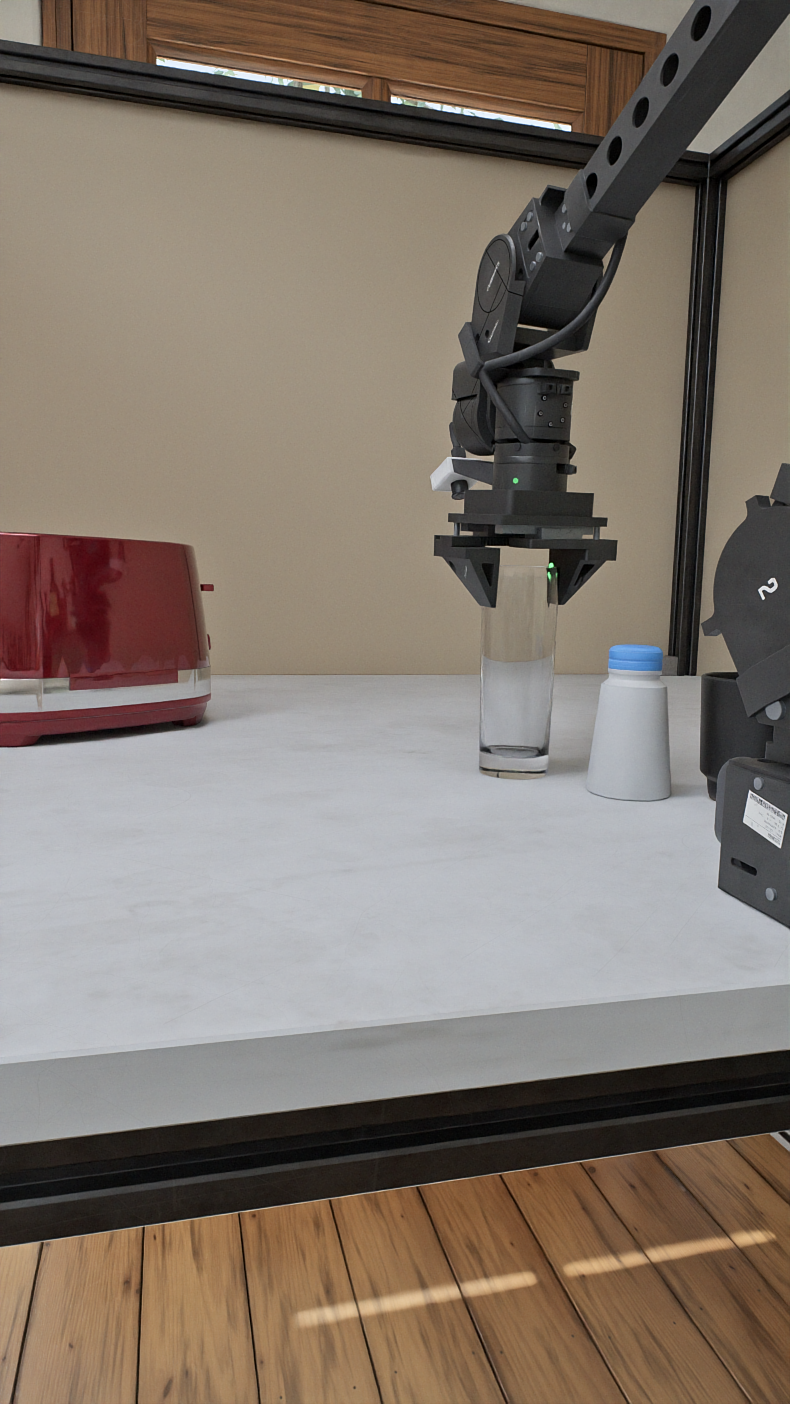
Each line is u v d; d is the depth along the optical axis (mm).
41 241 1350
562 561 709
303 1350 1198
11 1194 293
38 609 780
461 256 1508
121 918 389
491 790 658
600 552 690
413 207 1478
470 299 1521
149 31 1473
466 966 346
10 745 788
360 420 1501
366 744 845
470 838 528
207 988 323
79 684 803
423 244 1490
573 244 599
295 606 1513
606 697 644
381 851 498
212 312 1422
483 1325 1245
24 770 693
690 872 472
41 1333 1217
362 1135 326
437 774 712
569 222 591
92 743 819
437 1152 324
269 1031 293
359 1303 1280
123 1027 293
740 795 424
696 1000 331
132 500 1428
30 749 782
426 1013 307
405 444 1525
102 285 1378
